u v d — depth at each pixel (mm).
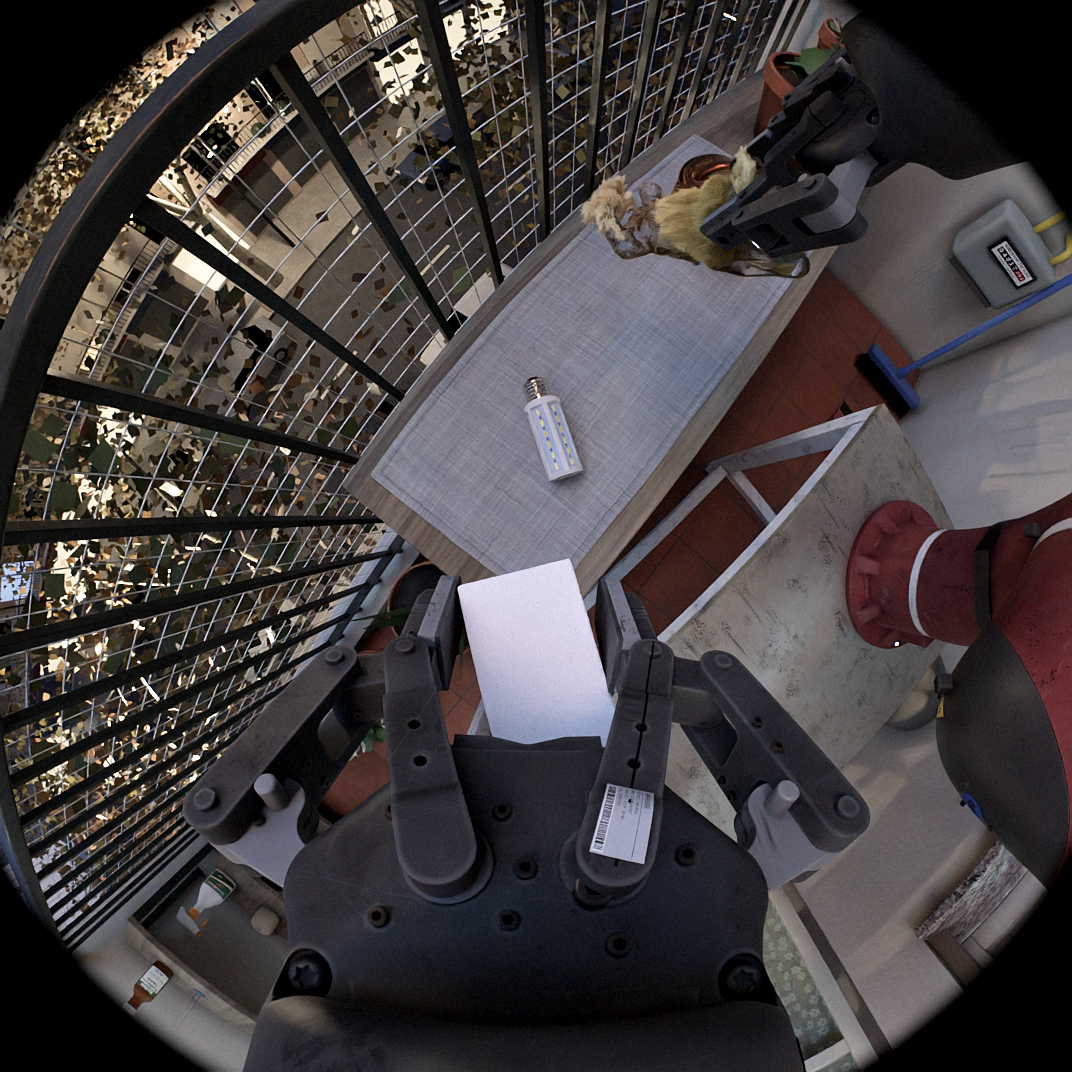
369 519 694
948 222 510
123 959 334
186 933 542
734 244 154
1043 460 415
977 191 370
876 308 973
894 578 357
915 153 53
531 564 401
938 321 790
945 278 654
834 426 496
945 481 710
